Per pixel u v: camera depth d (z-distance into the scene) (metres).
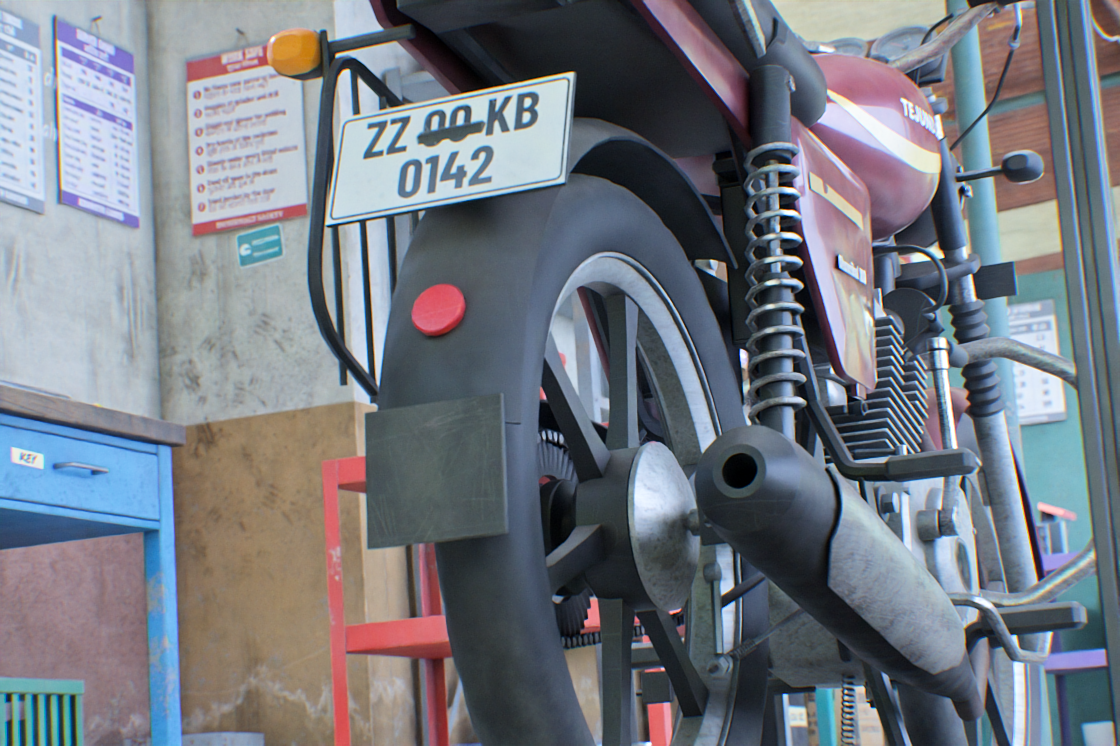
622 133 1.933
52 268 4.919
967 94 4.602
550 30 2.032
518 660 1.681
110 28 5.254
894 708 2.354
